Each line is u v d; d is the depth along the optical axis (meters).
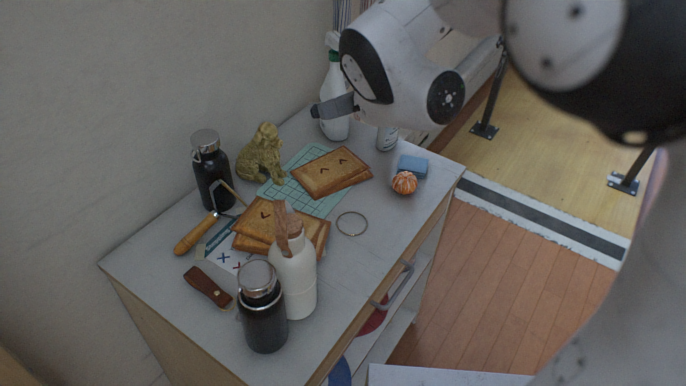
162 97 0.871
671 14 0.169
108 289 0.967
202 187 0.932
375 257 0.904
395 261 0.898
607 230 1.945
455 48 2.272
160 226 0.951
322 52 1.272
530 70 0.224
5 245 0.733
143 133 0.869
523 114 2.557
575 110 0.217
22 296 0.799
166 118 0.901
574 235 1.946
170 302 0.822
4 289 0.764
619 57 0.183
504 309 1.701
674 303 0.235
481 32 0.376
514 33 0.222
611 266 1.849
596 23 0.184
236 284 0.852
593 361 0.294
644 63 0.180
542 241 1.942
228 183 0.947
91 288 0.926
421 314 1.679
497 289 1.764
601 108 0.204
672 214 0.232
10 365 0.677
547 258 1.877
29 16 0.622
